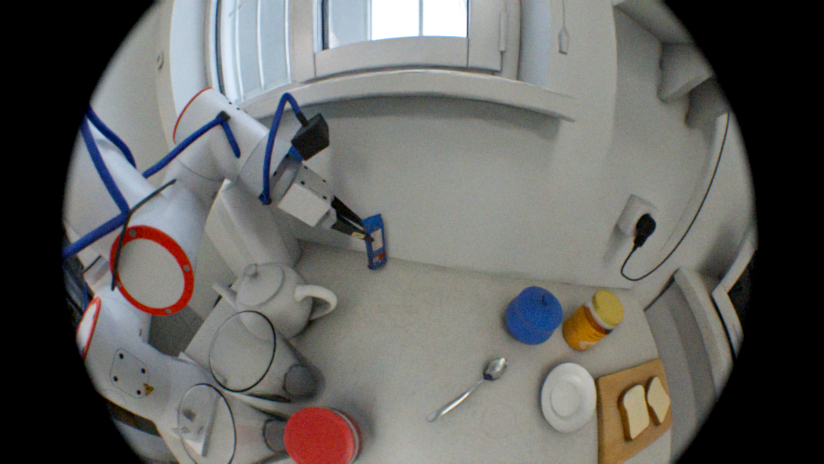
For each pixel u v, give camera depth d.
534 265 0.345
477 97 0.166
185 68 0.206
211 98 0.103
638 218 0.184
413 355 0.254
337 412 0.137
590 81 0.133
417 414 0.188
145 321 0.093
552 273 0.346
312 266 0.386
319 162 0.313
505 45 0.208
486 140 0.234
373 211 0.356
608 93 0.130
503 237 0.325
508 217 0.298
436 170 0.280
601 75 0.119
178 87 0.222
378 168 0.299
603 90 0.131
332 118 0.258
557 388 0.185
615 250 0.256
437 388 0.216
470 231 0.334
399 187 0.313
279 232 0.330
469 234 0.339
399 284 0.357
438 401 0.201
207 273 0.688
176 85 0.210
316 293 0.236
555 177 0.234
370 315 0.305
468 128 0.230
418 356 0.253
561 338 0.251
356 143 0.279
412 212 0.338
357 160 0.297
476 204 0.299
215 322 0.251
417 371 0.235
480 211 0.305
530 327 0.217
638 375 0.137
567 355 0.225
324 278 0.363
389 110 0.237
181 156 0.103
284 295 0.220
